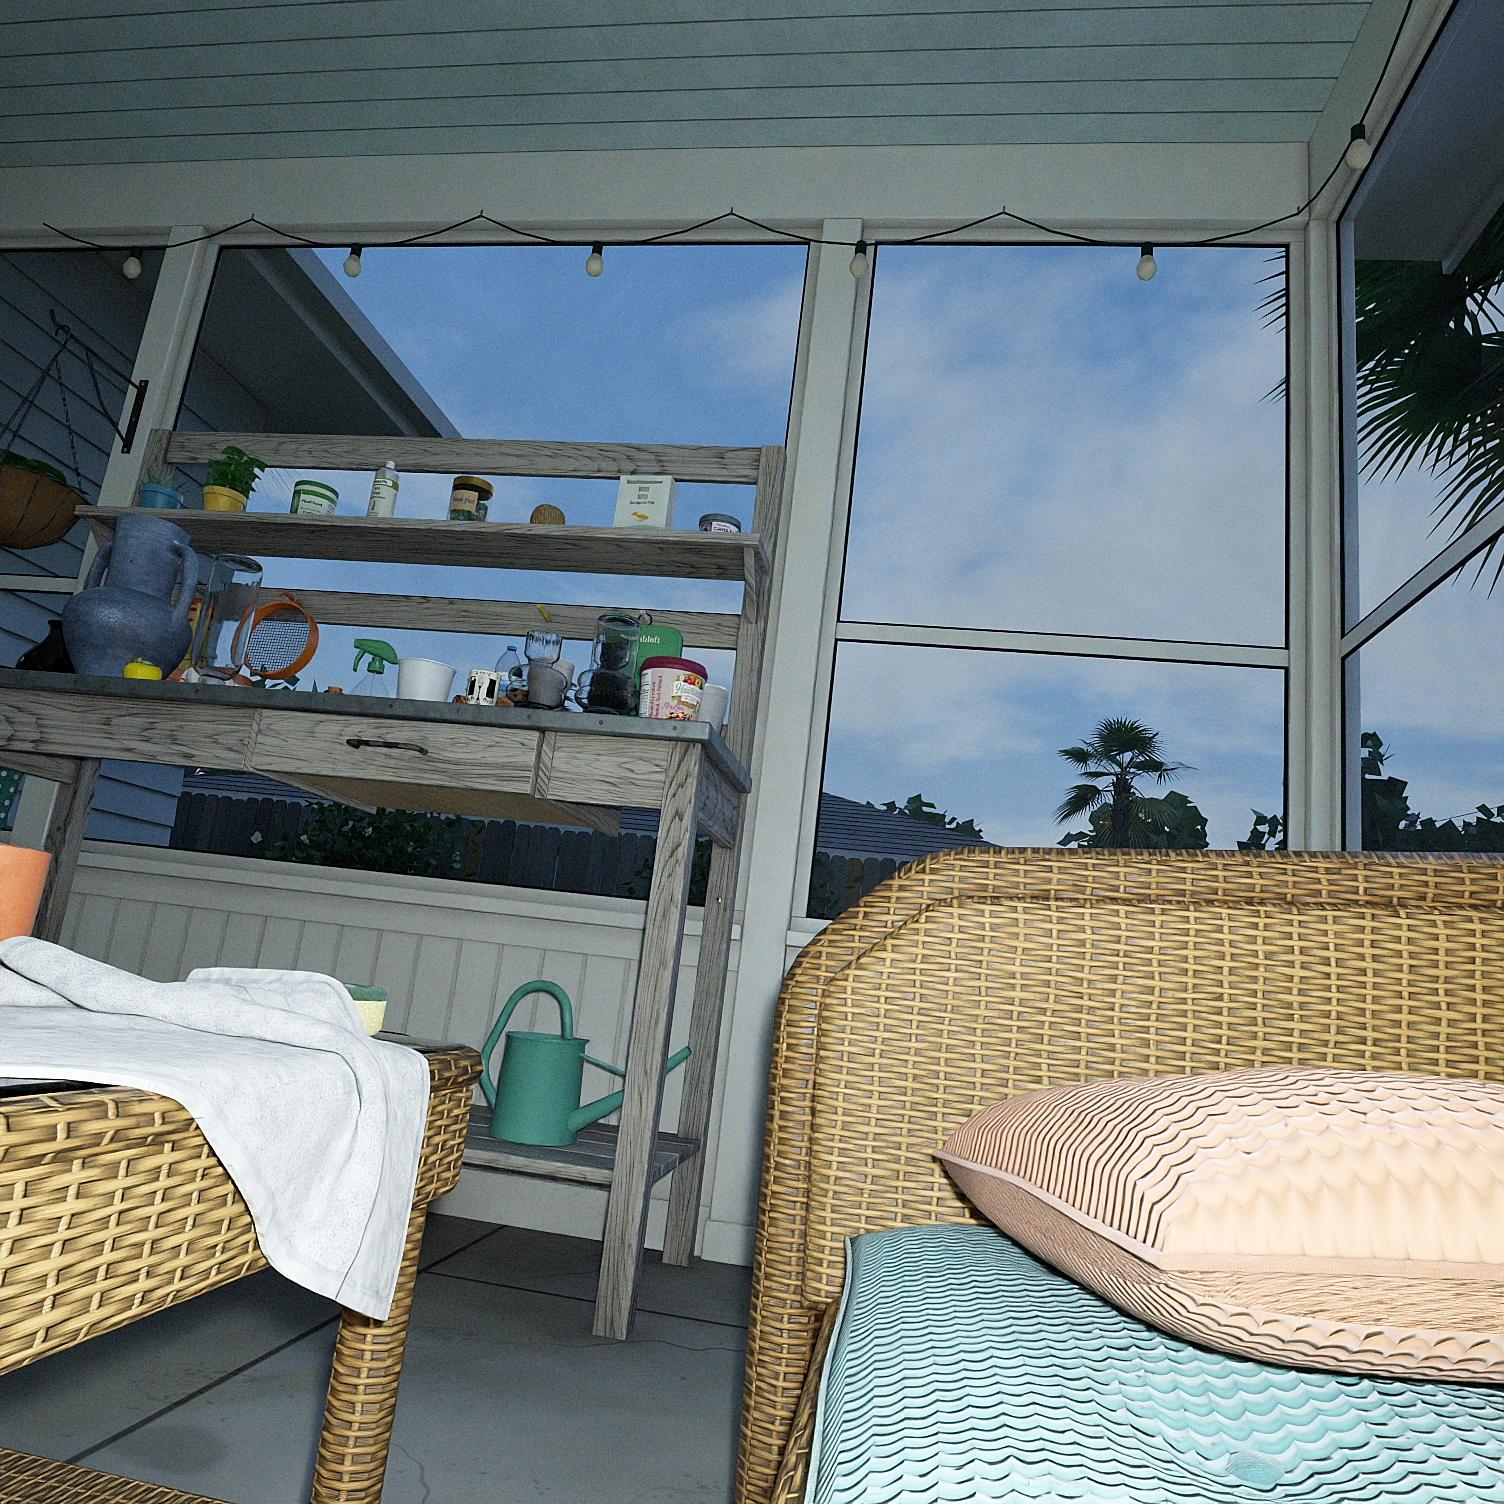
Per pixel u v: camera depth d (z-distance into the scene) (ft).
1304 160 7.595
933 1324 1.581
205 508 7.588
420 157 8.777
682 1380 4.525
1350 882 2.643
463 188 8.637
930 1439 1.186
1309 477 7.111
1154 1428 1.245
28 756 7.248
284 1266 1.632
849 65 7.454
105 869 7.758
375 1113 1.746
